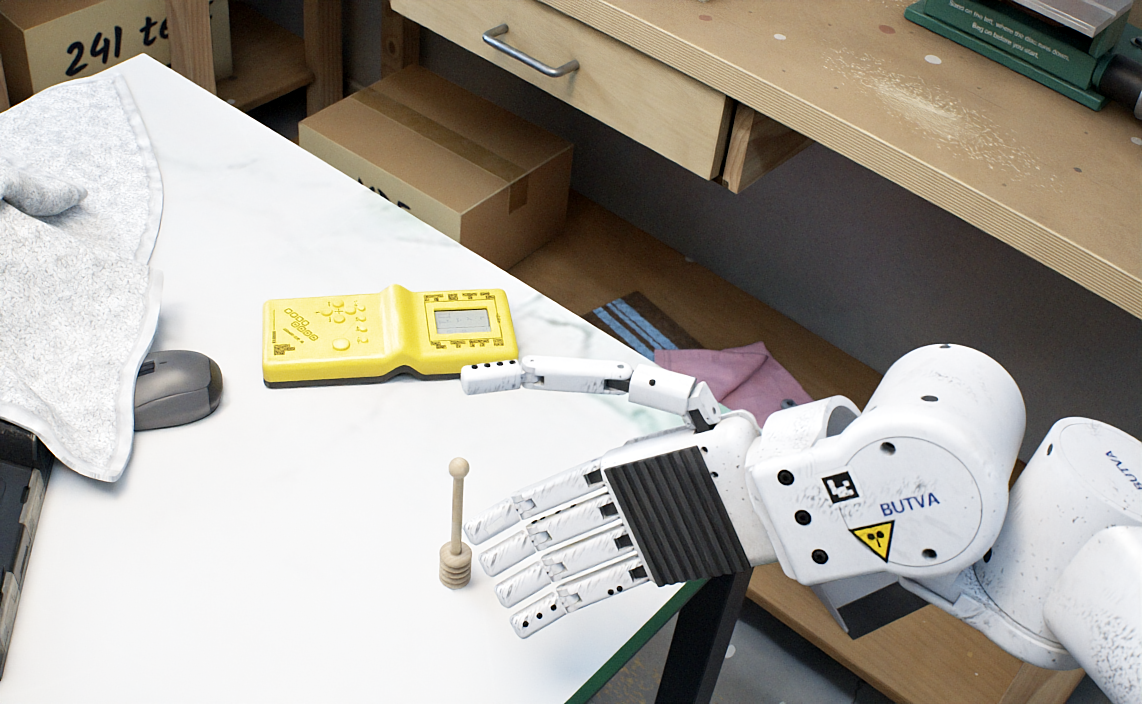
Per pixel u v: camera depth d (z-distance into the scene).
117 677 0.725
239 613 0.767
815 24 1.210
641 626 0.787
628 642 0.782
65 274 0.877
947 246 1.748
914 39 1.208
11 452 0.799
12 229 0.855
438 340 0.924
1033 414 1.780
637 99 1.251
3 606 0.723
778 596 1.567
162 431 0.870
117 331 0.889
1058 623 0.549
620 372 0.646
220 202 1.064
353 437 0.882
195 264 1.003
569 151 1.953
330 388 0.915
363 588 0.790
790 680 1.665
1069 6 1.048
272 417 0.889
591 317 1.914
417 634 0.768
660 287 1.986
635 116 1.264
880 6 1.254
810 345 1.916
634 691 1.635
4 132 1.109
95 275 0.886
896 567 0.565
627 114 1.271
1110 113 1.145
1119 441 0.577
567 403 0.924
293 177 1.098
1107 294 0.982
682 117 1.222
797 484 0.572
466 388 0.642
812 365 1.884
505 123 1.979
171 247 1.016
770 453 0.597
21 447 0.797
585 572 0.814
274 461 0.860
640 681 1.647
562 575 0.699
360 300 0.949
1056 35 1.142
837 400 0.621
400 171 1.863
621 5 1.201
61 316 0.879
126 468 0.843
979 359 0.599
